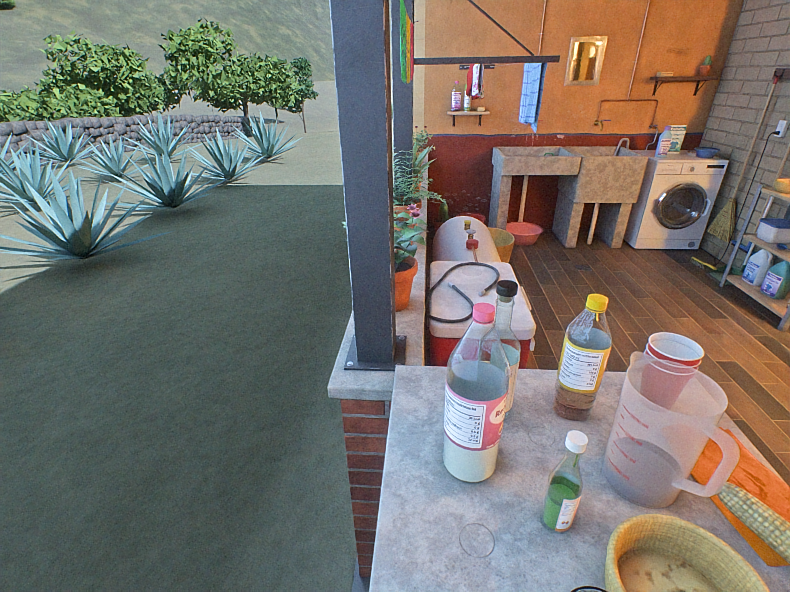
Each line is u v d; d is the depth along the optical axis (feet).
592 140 13.532
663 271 11.740
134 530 5.252
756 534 2.039
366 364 3.588
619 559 1.996
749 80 11.291
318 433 6.652
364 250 3.127
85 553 4.997
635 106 12.965
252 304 10.471
